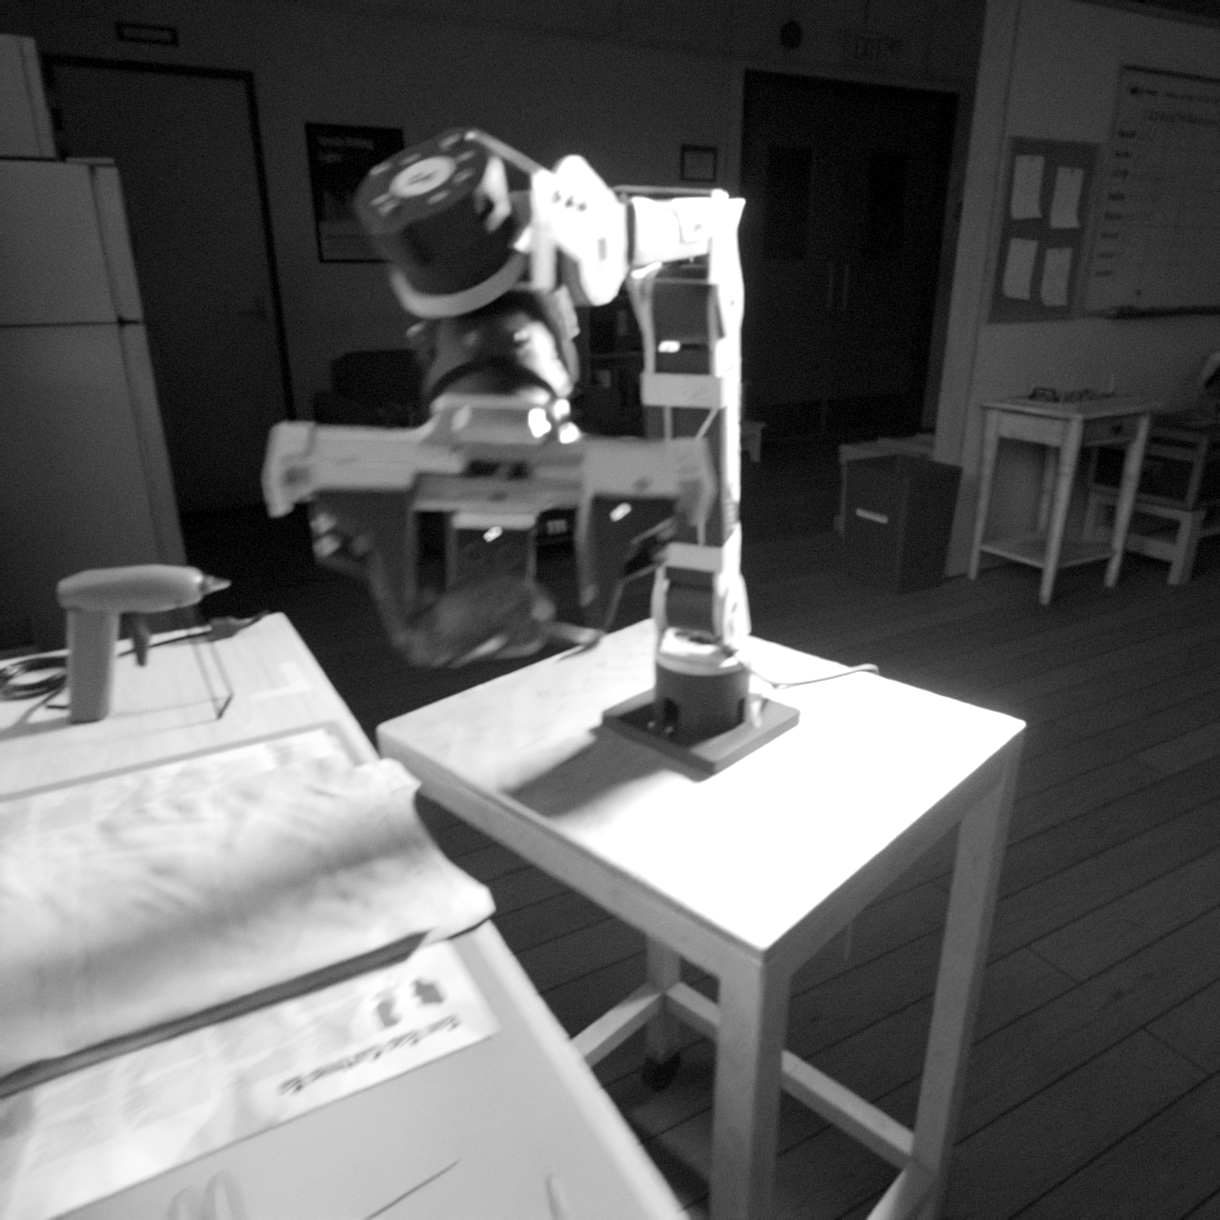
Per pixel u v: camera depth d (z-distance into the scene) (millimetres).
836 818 750
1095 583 3732
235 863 654
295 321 4819
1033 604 3505
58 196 2240
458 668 2972
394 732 893
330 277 4837
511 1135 459
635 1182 437
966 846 943
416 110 4796
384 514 360
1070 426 3278
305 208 4680
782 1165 1322
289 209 4646
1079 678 2875
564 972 1687
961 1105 1415
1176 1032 1548
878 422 7198
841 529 4342
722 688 842
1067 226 3505
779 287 6360
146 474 2536
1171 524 4521
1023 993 1632
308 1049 509
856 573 3754
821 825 741
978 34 6418
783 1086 1233
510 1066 499
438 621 349
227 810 716
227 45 4311
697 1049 1519
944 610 3449
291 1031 521
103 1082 489
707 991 1641
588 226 460
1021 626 3292
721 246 658
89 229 2290
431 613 359
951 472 3508
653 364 723
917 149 6581
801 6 5691
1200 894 1886
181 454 4753
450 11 4733
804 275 6432
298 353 4873
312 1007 538
